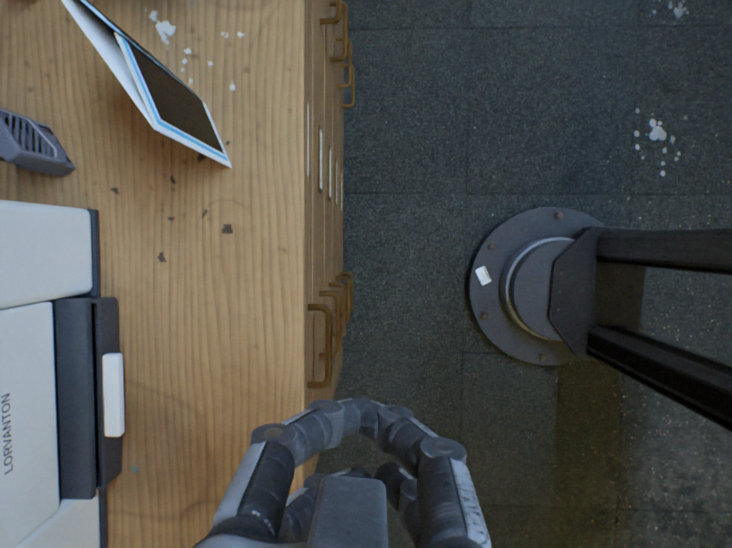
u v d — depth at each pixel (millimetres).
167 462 423
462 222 1237
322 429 168
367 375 1274
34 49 404
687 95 1192
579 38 1194
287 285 407
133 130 405
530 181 1222
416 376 1269
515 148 1219
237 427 418
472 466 1278
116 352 398
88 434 368
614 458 1260
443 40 1209
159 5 397
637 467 1258
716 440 1245
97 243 404
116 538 429
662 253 828
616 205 1217
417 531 164
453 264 1245
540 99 1208
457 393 1267
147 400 420
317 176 599
